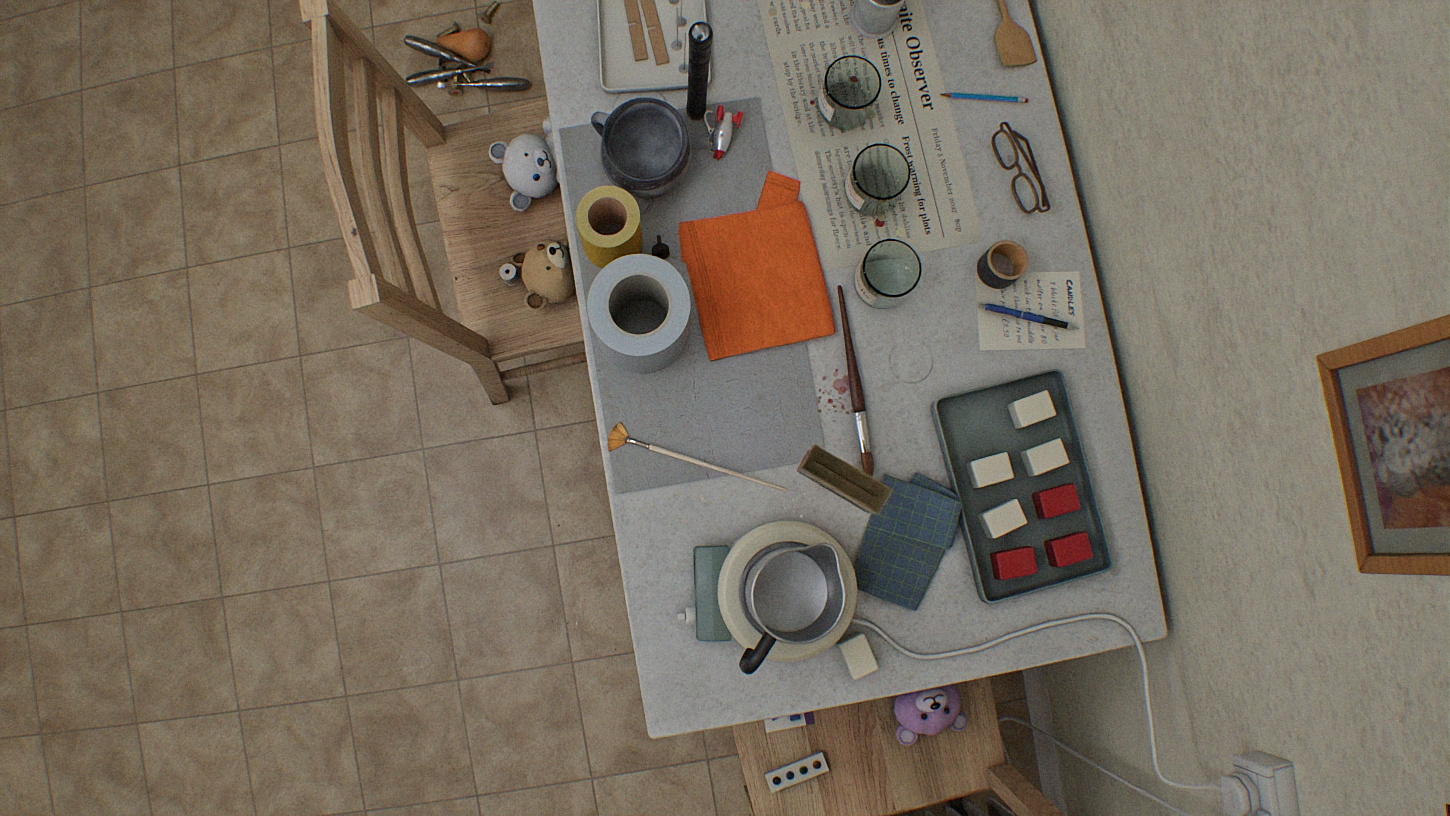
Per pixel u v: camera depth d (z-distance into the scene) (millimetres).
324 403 2180
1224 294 1163
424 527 2148
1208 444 1254
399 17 2293
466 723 2098
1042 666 2003
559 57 1493
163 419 2173
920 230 1462
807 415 1426
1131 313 1411
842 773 1651
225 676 2105
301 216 2232
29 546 2135
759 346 1425
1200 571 1319
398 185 1513
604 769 2088
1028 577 1398
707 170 1470
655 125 1459
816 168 1473
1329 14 884
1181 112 1185
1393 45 808
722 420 1425
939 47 1499
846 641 1359
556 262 1663
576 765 2089
